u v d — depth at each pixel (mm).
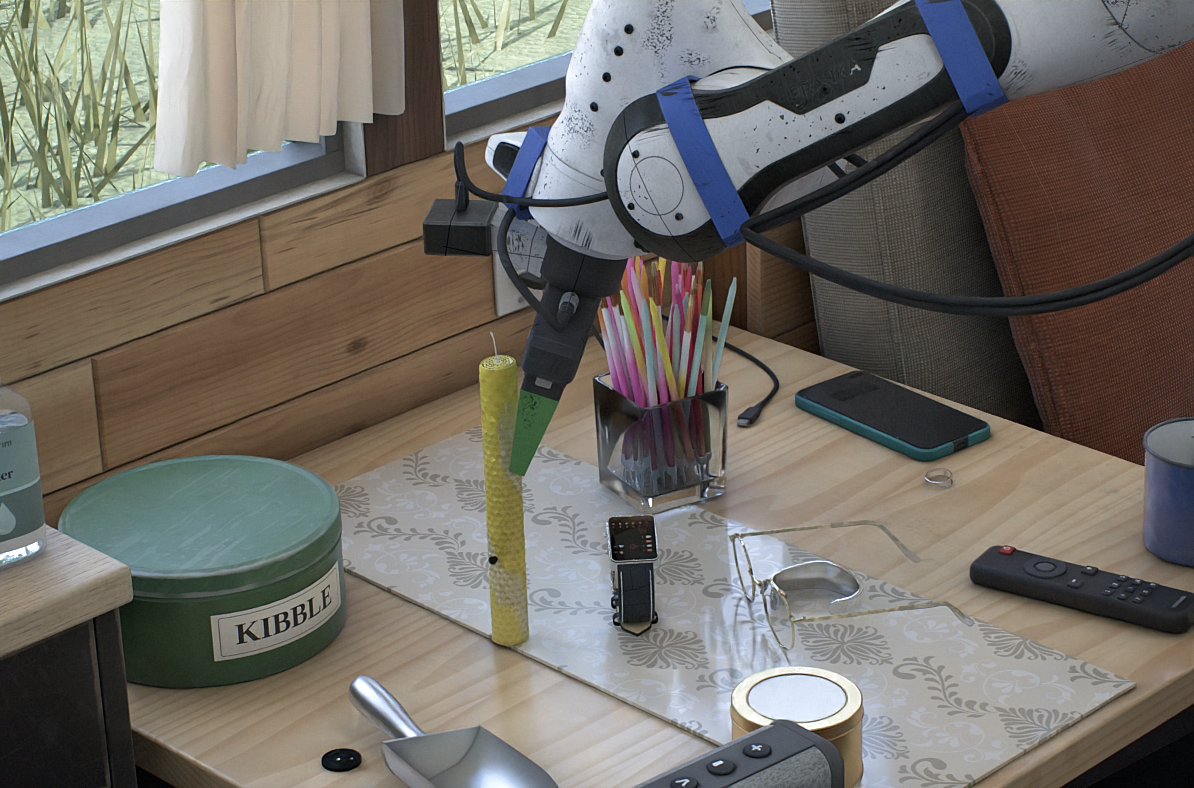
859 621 2038
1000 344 2517
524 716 1940
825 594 2075
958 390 2485
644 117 1730
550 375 1877
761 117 1699
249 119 2175
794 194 1781
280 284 2264
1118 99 2443
